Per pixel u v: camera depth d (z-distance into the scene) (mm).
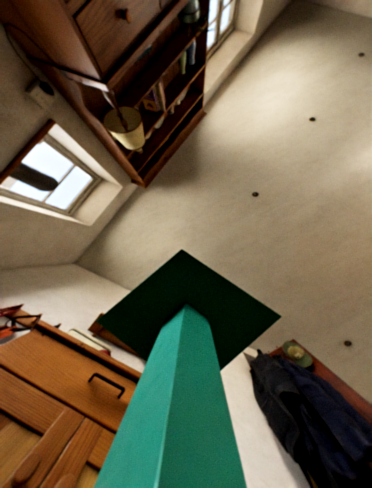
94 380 430
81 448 299
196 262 463
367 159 1965
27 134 861
